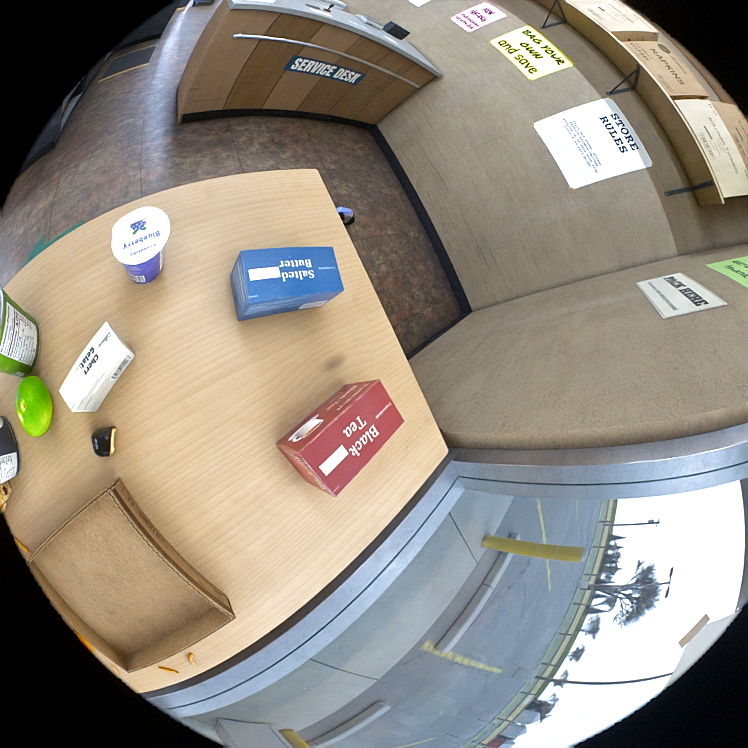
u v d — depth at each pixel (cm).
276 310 30.4
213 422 24.8
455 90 126.1
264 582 23.2
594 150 99.0
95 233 13.6
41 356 8.0
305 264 29.1
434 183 183.9
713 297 40.8
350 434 28.6
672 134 44.9
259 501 26.5
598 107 75.8
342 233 41.8
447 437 66.3
